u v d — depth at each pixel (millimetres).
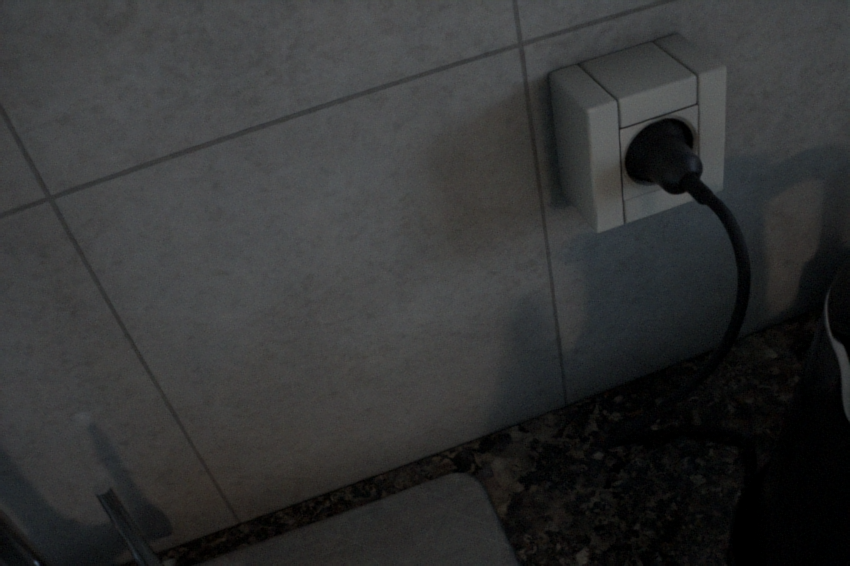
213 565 574
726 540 523
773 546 444
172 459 546
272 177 446
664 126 441
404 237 495
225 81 407
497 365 582
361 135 446
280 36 401
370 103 437
